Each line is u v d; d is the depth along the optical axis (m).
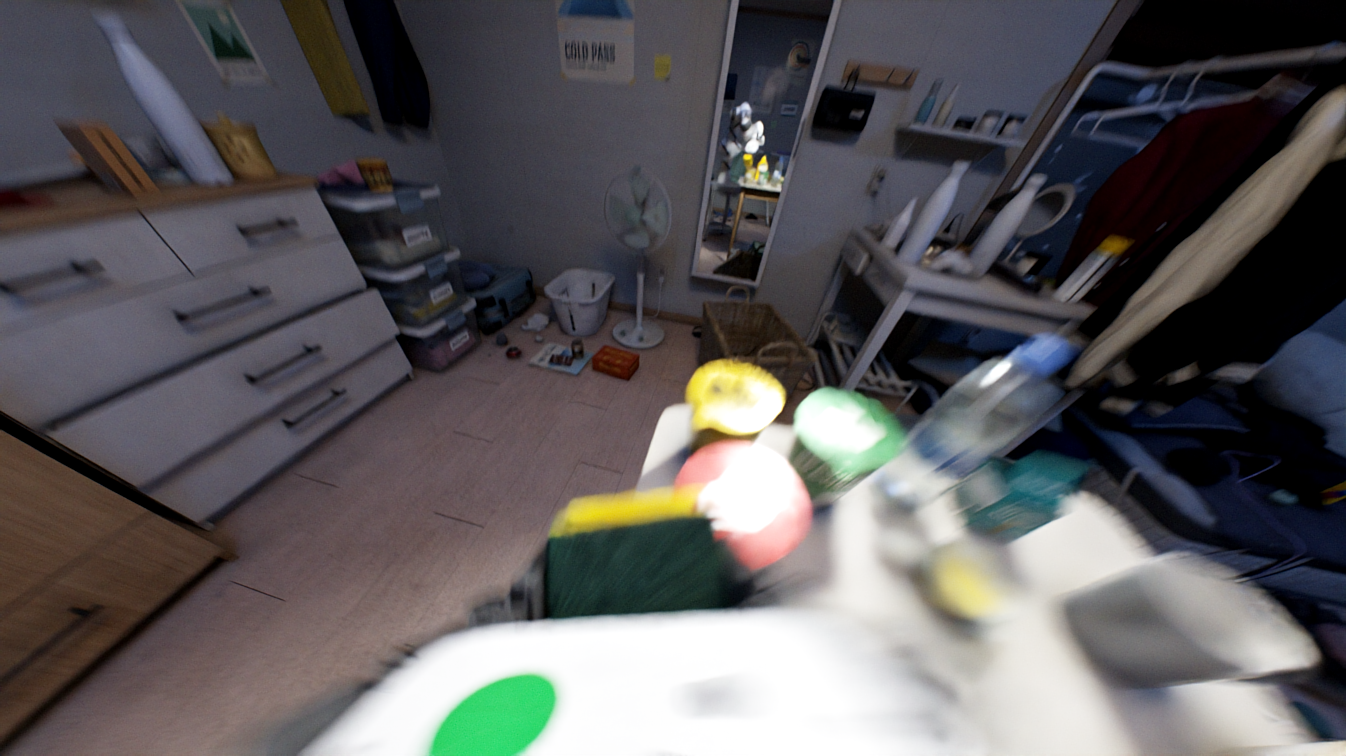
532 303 2.149
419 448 1.187
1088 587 0.277
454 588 0.860
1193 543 1.023
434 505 1.029
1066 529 0.370
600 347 1.829
